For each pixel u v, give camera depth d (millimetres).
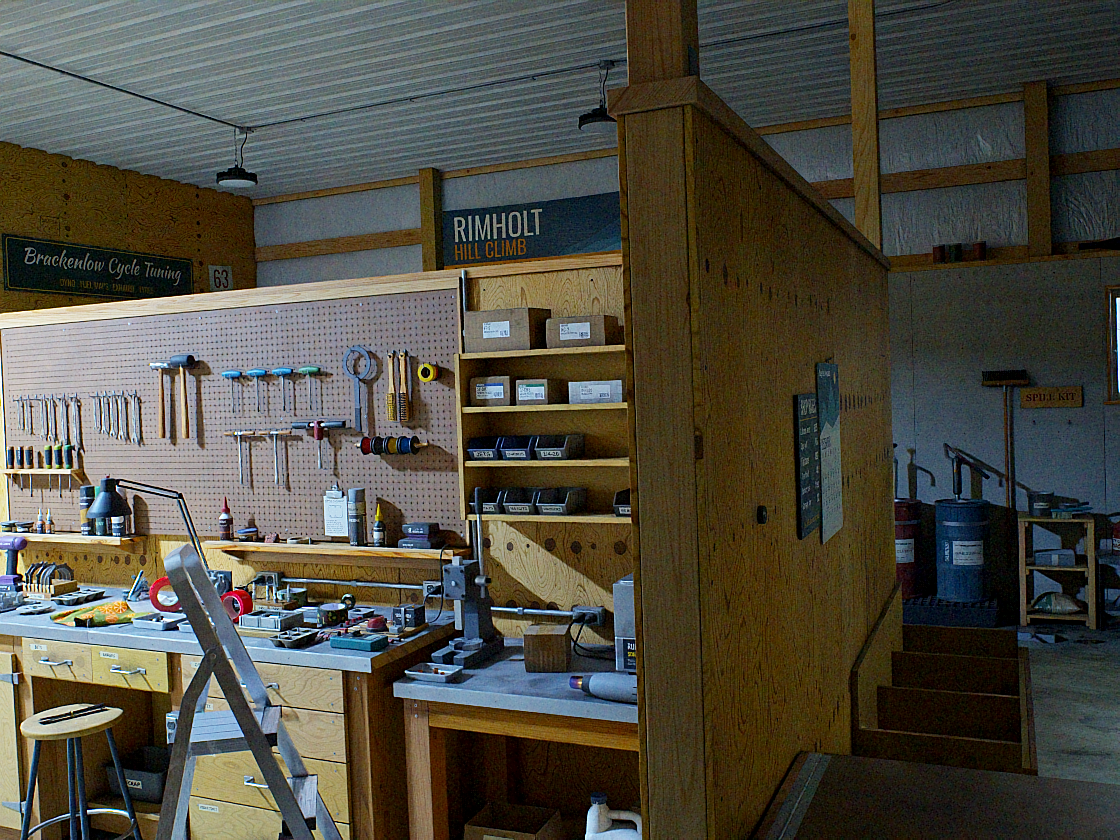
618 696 2733
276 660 3156
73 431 4323
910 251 7344
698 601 1457
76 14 4977
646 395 1477
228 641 2668
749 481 1698
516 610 3492
